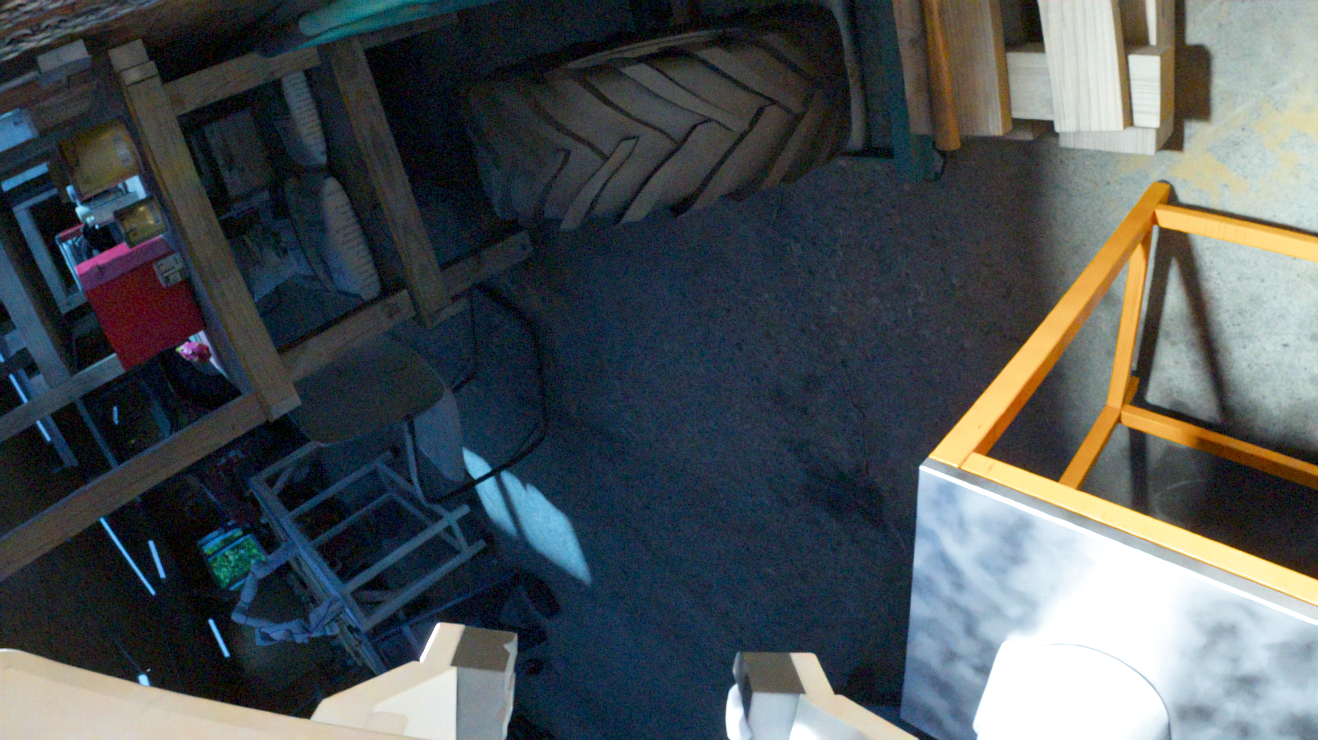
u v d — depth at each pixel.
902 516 1.806
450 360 3.532
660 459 2.535
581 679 4.731
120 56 1.478
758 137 0.946
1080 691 0.513
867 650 2.199
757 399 2.003
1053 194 1.151
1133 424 1.096
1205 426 1.121
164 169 1.613
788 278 1.705
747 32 0.906
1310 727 0.403
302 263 2.544
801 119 0.974
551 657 4.994
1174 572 0.448
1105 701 0.501
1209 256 0.998
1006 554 0.560
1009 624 0.592
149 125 1.564
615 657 3.972
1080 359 1.256
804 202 1.560
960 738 0.719
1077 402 1.300
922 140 1.180
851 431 1.797
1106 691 0.505
